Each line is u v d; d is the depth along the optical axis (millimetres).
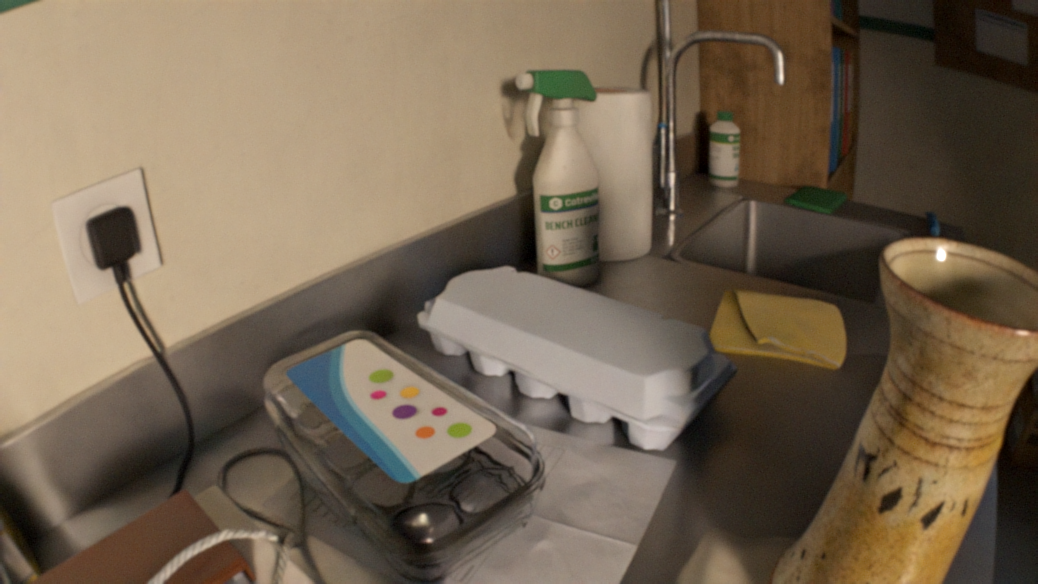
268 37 427
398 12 530
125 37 320
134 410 385
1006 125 1271
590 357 435
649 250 794
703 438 429
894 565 199
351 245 564
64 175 312
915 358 183
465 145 659
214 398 450
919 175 1566
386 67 540
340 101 509
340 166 529
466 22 608
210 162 418
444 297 545
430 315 553
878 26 1454
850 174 1689
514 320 495
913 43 1396
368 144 549
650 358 427
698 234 849
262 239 479
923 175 1556
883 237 869
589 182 645
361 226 568
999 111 1271
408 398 374
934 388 177
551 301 524
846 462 239
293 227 503
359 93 523
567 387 447
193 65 379
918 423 186
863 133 1650
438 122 617
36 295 310
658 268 735
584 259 679
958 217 1515
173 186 396
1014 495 1221
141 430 392
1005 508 1190
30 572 243
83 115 312
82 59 296
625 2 865
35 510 304
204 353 435
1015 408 1445
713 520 350
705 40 777
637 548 336
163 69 358
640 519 358
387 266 587
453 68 613
